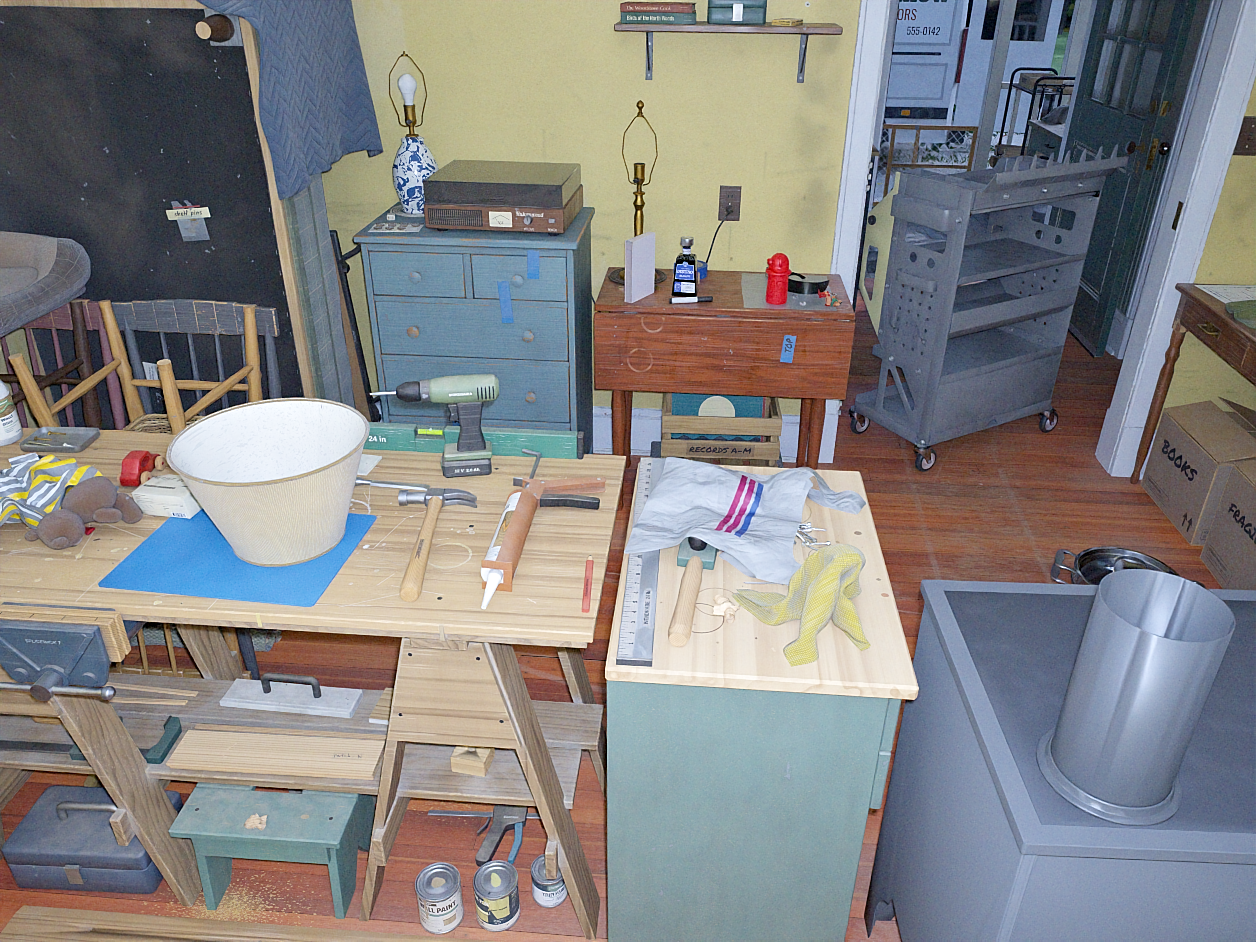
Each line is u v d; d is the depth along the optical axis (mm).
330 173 3211
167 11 2244
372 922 1851
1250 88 2835
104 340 2444
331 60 2628
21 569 1511
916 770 1524
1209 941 1146
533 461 1849
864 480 3436
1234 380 3293
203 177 2428
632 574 1493
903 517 3211
